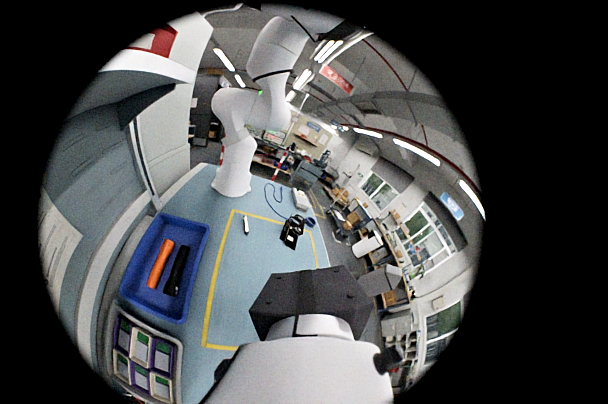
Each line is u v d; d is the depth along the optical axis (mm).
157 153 245
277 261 308
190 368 62
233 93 140
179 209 296
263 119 211
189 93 183
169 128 231
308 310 51
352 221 2703
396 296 939
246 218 372
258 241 331
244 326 170
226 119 201
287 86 1789
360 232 2267
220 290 209
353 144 3041
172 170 385
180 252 200
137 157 116
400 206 1389
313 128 1920
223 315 174
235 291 219
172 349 71
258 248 315
